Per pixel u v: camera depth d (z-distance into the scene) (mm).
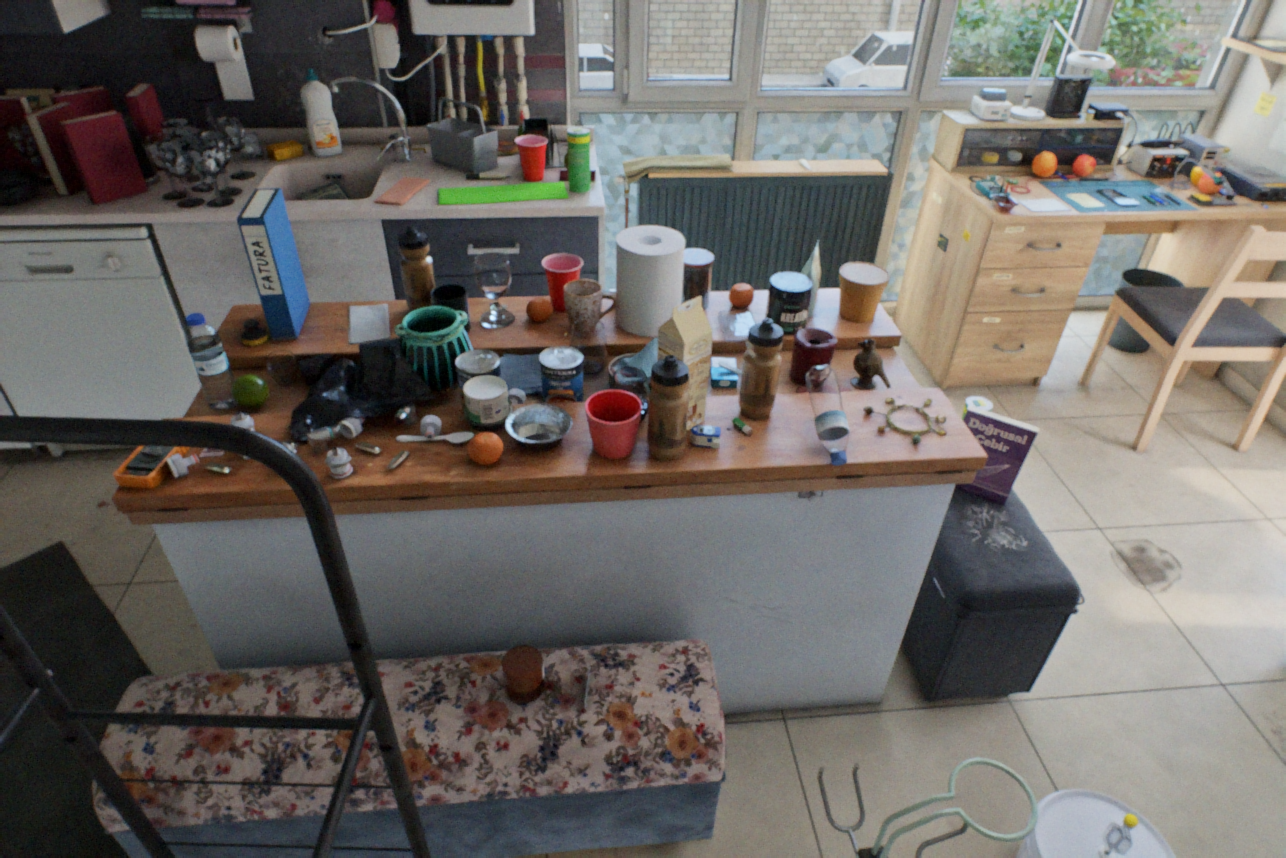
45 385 2538
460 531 1565
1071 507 2701
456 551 1596
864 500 1625
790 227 3227
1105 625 2301
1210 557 2528
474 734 1499
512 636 1770
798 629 1858
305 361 1715
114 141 2237
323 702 1536
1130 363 3448
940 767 1940
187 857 1568
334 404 1579
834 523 1657
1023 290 2978
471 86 2946
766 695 2005
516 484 1471
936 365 3282
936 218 3228
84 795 1830
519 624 1748
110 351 2490
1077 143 3100
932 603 1971
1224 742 2012
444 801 1525
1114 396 3242
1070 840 1585
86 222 2229
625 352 1865
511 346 1829
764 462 1518
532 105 3008
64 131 2148
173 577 2360
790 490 1550
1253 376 3204
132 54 2528
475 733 1500
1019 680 2018
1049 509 2690
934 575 1943
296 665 1756
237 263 2364
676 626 1806
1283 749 2000
